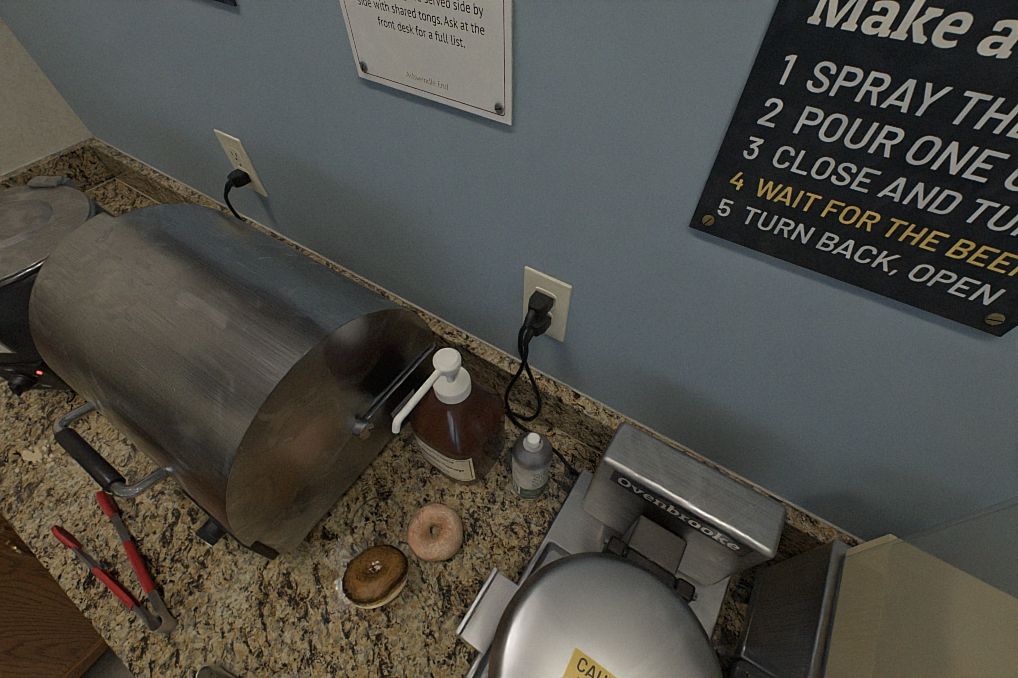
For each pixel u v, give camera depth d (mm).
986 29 232
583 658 406
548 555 631
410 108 500
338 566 659
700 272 437
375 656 593
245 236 649
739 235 384
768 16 279
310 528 639
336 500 666
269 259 602
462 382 594
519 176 480
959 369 363
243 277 558
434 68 440
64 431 553
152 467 752
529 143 444
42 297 582
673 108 347
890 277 340
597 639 415
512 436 784
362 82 514
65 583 647
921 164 284
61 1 784
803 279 384
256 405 451
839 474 522
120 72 849
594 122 391
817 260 362
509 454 764
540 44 370
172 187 1069
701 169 368
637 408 661
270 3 509
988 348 340
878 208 314
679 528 523
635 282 493
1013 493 413
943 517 479
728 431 580
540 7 350
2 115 1062
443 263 682
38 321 591
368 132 569
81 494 725
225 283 548
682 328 501
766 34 283
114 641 604
